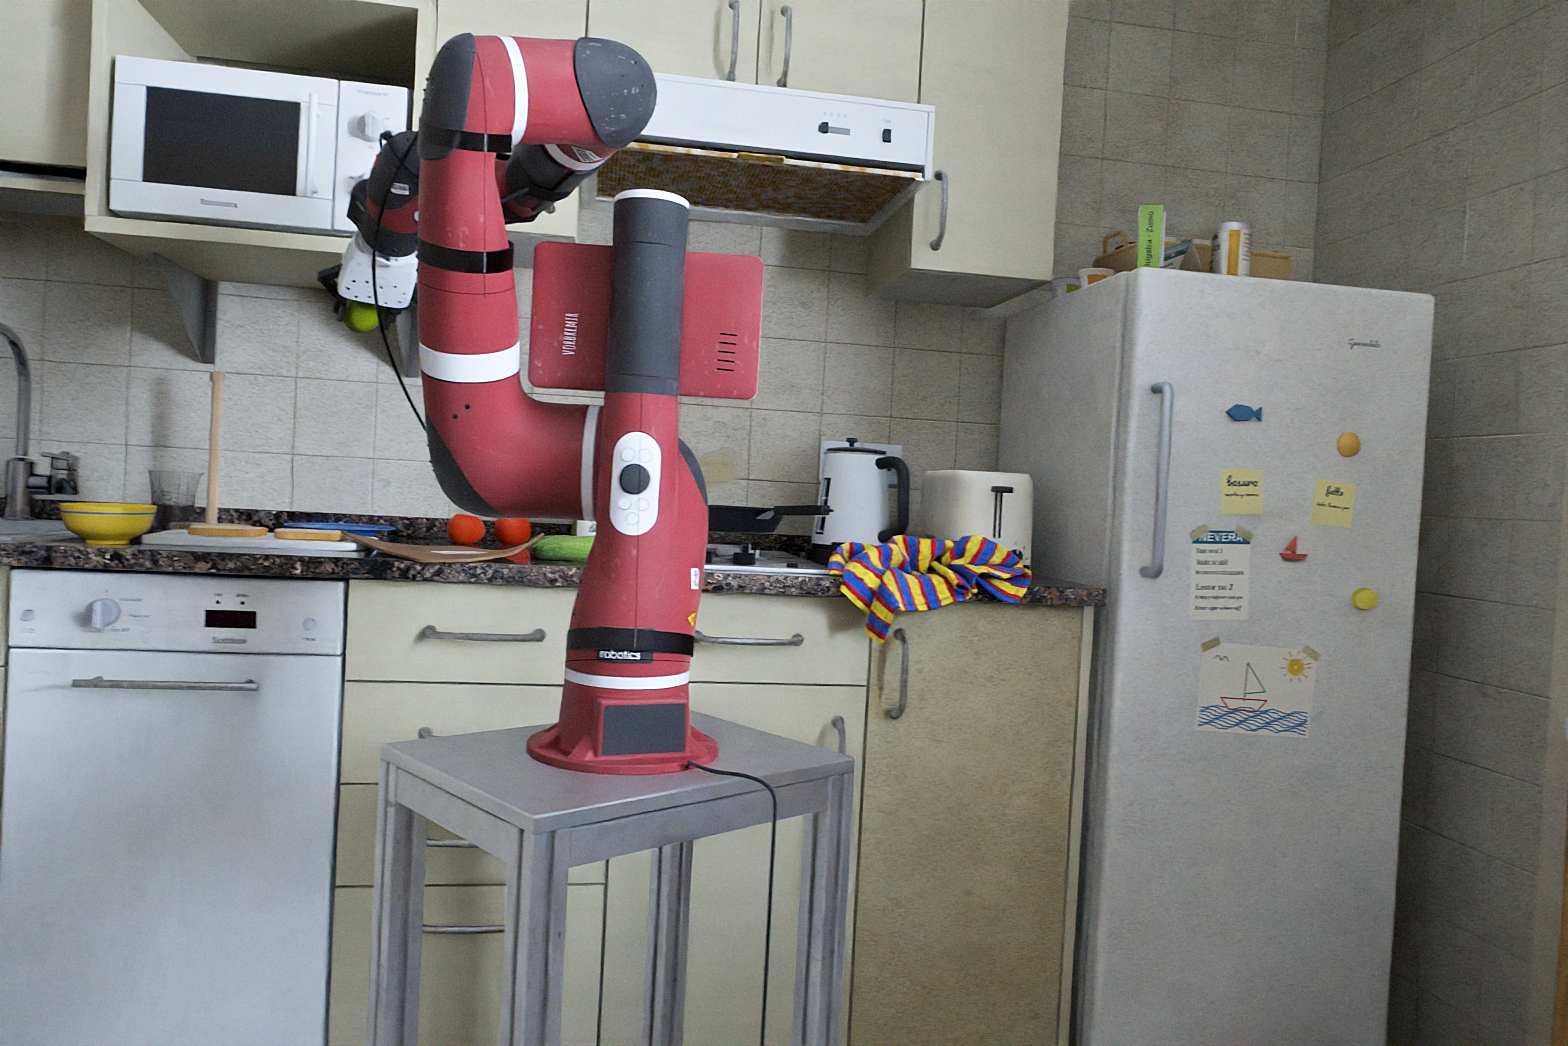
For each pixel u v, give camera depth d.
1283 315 1.839
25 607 1.544
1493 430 2.001
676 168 1.950
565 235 1.913
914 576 1.745
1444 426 2.117
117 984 1.582
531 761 1.153
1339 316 1.857
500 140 1.097
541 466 1.222
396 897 1.175
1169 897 1.834
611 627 1.153
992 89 2.039
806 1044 1.238
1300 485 1.853
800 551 2.322
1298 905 1.876
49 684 1.555
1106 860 1.815
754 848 1.748
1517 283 1.965
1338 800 1.883
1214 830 1.844
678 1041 1.453
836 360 2.342
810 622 1.753
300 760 1.617
